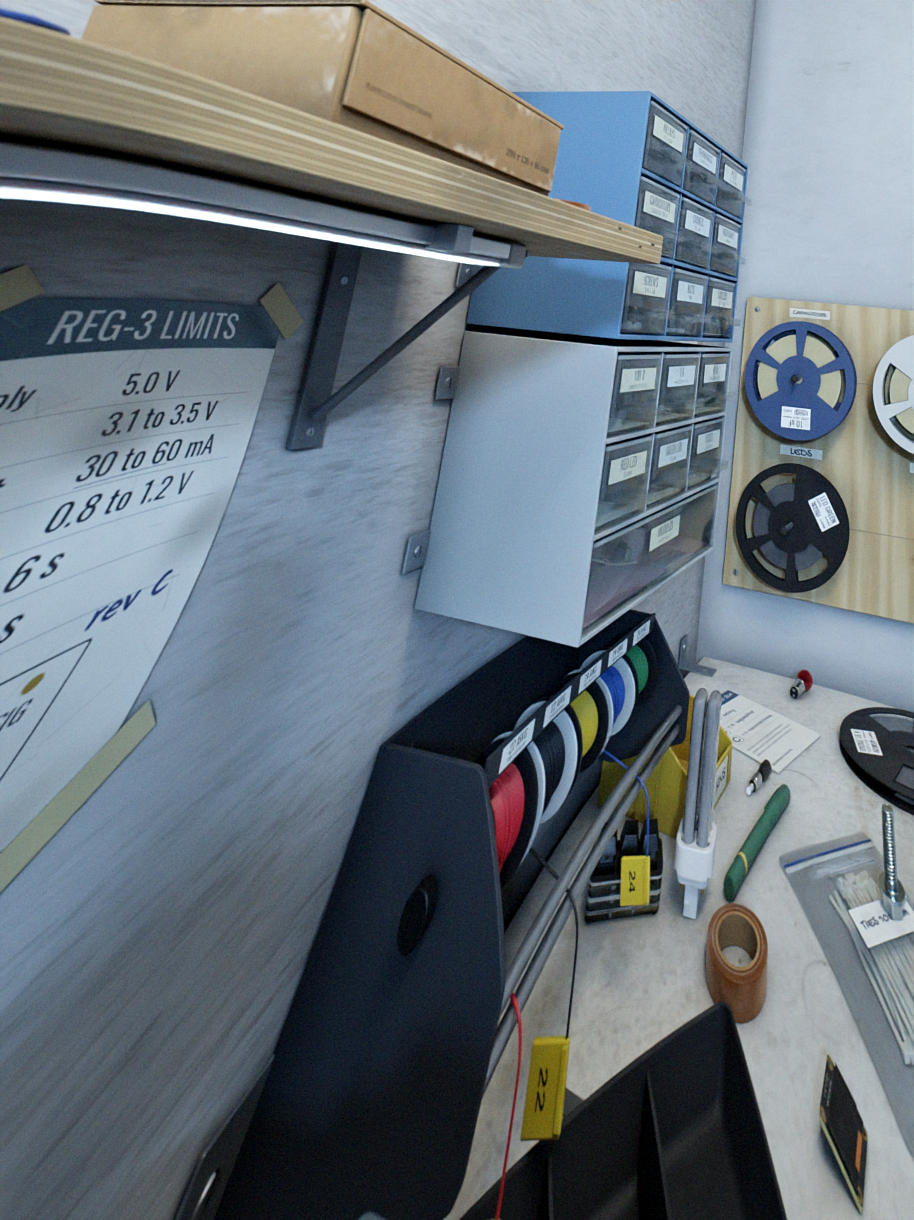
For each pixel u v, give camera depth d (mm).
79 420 400
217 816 500
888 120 1357
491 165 416
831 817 868
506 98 429
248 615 489
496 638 719
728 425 1292
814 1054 689
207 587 465
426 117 359
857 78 1396
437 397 633
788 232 1354
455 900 554
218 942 522
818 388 1200
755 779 889
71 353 394
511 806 597
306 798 549
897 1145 668
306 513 519
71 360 395
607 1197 617
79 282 396
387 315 586
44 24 212
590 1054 673
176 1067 523
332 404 509
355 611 562
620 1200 619
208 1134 551
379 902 569
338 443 542
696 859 747
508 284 669
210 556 464
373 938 566
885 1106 680
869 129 1362
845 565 1167
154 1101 518
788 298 1322
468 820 562
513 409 635
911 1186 657
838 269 1310
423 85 356
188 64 324
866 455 1202
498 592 595
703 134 809
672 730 794
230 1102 557
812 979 726
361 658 571
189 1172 548
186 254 439
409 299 608
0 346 375
